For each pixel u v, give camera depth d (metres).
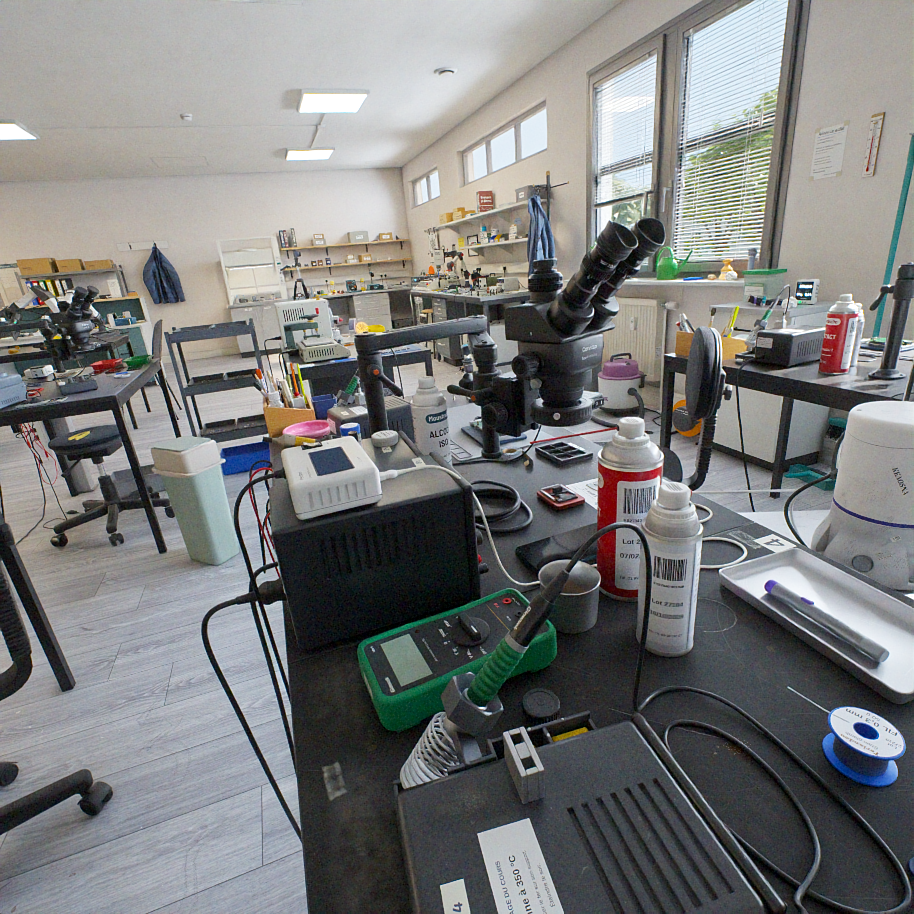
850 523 0.915
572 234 4.410
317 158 7.134
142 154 6.202
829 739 0.429
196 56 3.651
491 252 5.959
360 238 8.414
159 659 1.701
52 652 1.553
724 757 0.425
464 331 1.026
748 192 2.811
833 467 0.974
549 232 4.223
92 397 2.098
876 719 0.412
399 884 0.358
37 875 1.098
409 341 0.958
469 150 6.134
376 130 6.086
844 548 0.922
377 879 0.363
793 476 2.444
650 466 0.559
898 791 0.388
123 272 7.608
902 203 2.113
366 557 0.568
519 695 0.503
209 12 3.070
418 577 0.595
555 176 4.476
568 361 0.737
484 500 0.911
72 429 3.106
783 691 0.481
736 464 2.746
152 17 3.068
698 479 1.635
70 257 7.390
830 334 1.452
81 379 2.210
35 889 1.073
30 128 4.843
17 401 2.114
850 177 2.335
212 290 8.118
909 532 0.859
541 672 0.528
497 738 0.421
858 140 2.276
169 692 1.559
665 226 3.418
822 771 0.407
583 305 0.704
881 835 0.361
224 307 8.247
